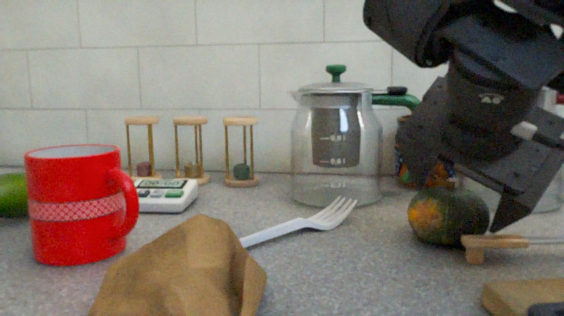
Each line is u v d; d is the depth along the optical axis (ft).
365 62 2.498
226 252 1.139
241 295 1.181
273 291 1.259
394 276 1.338
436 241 1.529
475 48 1.052
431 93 1.415
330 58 2.526
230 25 2.595
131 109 2.772
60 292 1.273
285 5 2.526
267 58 2.586
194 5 2.613
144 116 2.521
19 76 2.869
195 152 2.526
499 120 1.128
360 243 1.592
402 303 1.185
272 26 2.555
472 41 1.064
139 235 1.702
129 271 1.125
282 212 1.947
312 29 2.520
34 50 2.825
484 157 1.274
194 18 2.624
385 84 2.496
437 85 1.423
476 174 1.301
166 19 2.653
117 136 2.814
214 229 1.132
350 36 2.491
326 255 1.495
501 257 1.458
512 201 1.288
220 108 2.676
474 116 1.144
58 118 2.865
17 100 2.896
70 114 2.847
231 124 2.319
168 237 1.125
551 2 1.032
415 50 1.168
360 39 2.484
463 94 1.112
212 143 2.716
